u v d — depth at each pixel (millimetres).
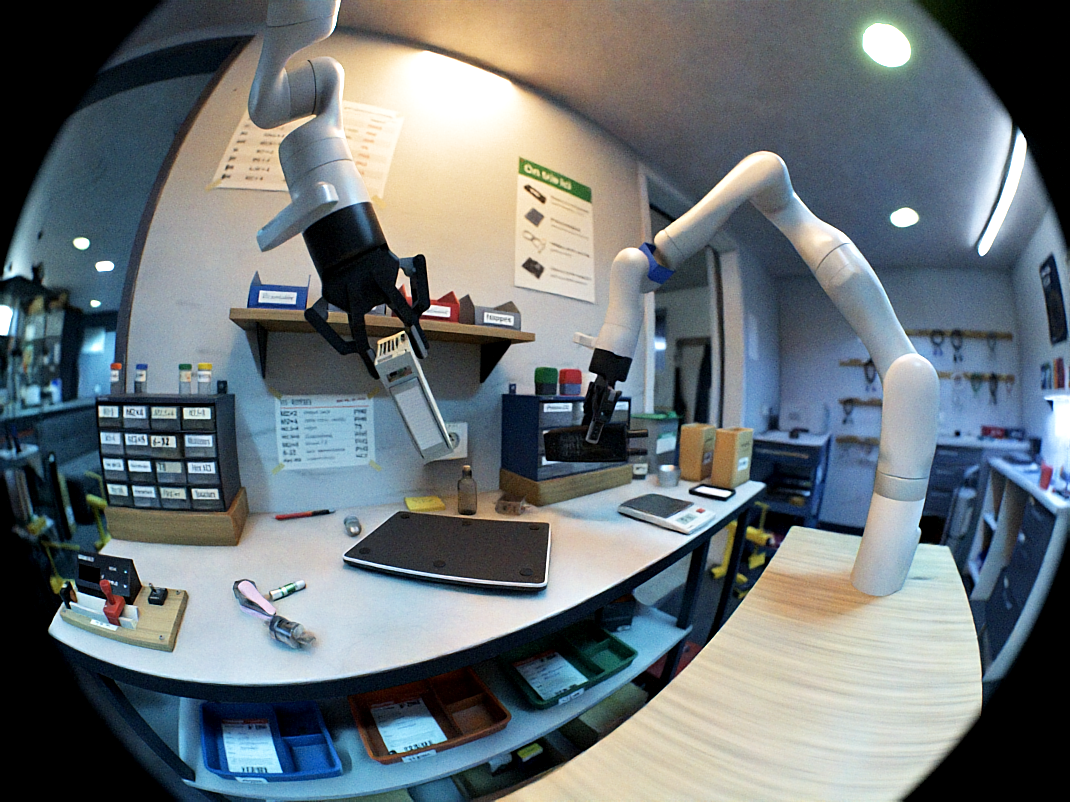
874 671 131
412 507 655
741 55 546
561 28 589
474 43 646
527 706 456
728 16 406
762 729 136
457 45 647
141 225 286
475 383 815
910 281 1456
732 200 452
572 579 431
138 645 83
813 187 1124
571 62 739
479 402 824
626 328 596
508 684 516
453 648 277
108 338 2130
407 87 625
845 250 326
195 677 109
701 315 3154
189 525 313
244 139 408
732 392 1906
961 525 739
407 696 440
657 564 478
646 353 1208
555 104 930
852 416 1974
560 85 857
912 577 237
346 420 633
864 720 83
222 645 169
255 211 473
